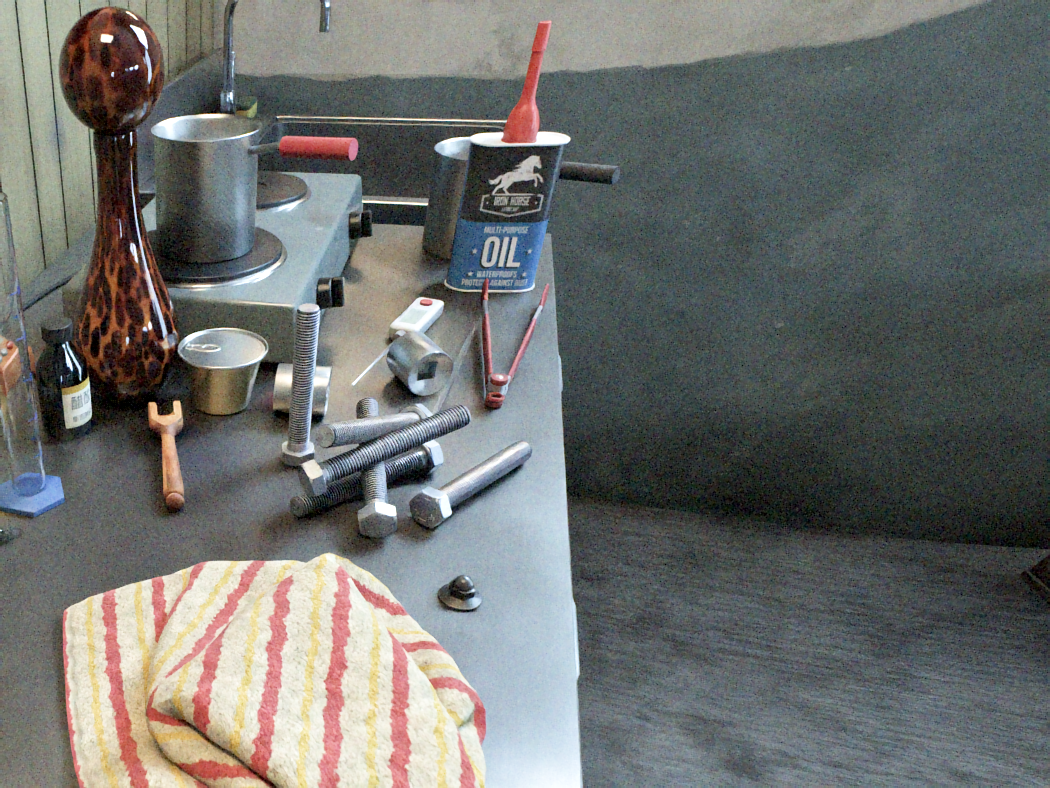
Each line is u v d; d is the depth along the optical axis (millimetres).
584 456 2053
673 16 1534
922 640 1693
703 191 1659
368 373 890
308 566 559
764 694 1605
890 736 1525
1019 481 1813
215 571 622
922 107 1535
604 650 1717
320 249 969
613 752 1526
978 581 1812
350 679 497
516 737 519
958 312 1672
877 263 1653
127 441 817
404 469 721
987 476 1818
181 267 925
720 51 1543
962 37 1493
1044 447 1772
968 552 1880
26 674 584
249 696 480
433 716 479
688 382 1871
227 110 1643
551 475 728
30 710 559
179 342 846
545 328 945
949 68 1510
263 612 530
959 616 1739
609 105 1628
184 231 912
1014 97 1519
